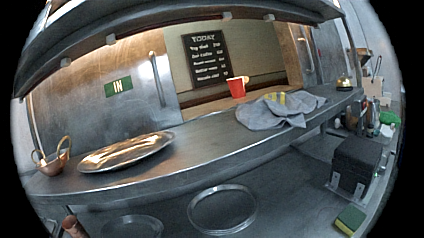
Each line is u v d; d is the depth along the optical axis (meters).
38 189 0.160
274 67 2.309
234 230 0.335
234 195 0.491
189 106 2.019
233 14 0.364
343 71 0.792
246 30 2.098
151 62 0.435
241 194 0.486
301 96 0.430
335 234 0.195
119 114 0.469
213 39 1.971
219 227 0.364
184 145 0.326
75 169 0.288
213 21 1.949
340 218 0.213
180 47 1.892
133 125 0.487
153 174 0.228
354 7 0.962
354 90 0.397
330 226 0.231
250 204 0.427
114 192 0.202
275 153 0.708
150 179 0.217
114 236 0.349
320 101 0.344
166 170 0.235
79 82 0.406
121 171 0.254
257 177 0.588
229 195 0.497
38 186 0.175
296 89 0.683
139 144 0.385
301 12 0.362
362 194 0.230
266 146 0.264
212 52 1.995
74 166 0.310
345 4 0.890
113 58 0.435
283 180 0.516
